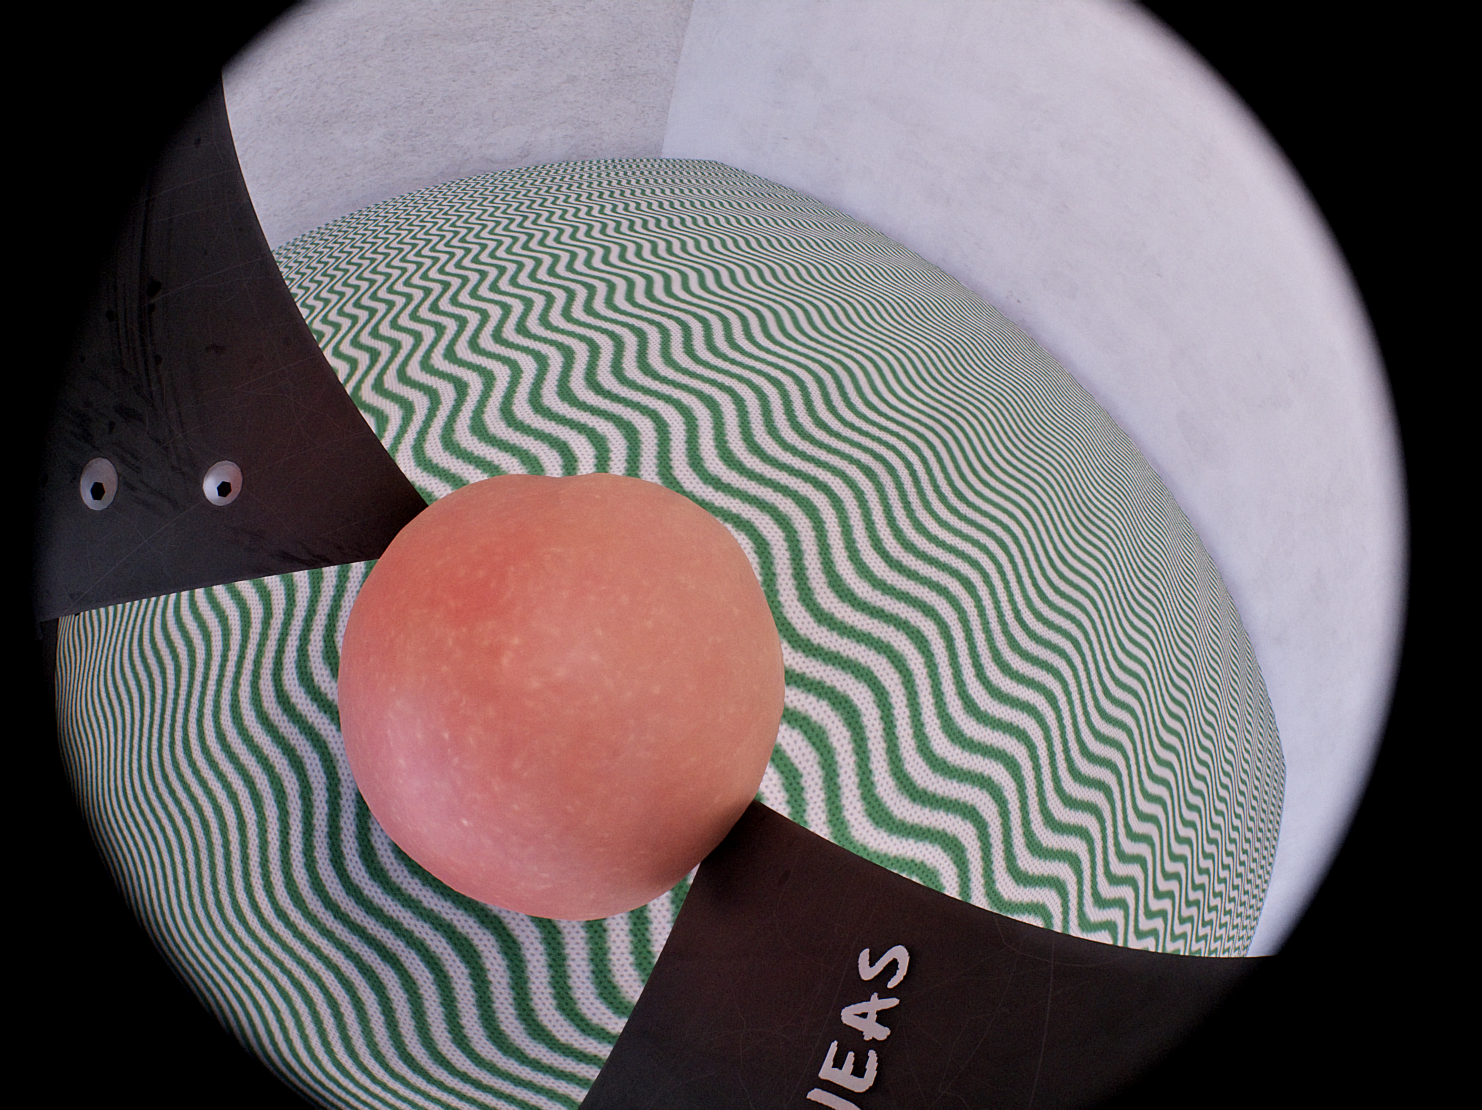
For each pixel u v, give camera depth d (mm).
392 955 53
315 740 79
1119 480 254
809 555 147
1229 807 107
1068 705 134
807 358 214
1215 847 91
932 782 111
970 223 447
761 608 56
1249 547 266
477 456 142
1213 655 180
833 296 273
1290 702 186
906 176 472
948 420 215
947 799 109
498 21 288
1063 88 181
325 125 265
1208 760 128
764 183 511
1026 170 323
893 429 197
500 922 70
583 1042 54
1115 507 227
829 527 155
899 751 115
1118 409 406
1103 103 153
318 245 251
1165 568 212
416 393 153
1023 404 261
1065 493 212
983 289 496
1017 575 164
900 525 163
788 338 222
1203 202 134
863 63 361
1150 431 373
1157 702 144
